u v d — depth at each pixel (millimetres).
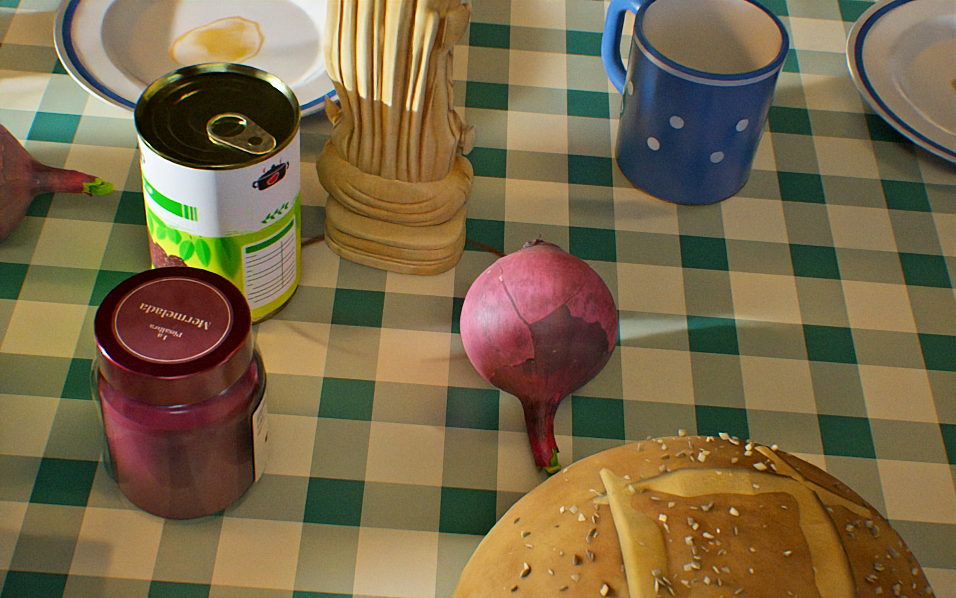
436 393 710
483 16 930
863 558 545
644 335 747
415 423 696
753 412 717
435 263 759
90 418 683
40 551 631
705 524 535
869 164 857
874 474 696
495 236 790
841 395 729
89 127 826
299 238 728
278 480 667
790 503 551
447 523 657
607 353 680
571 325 661
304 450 680
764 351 746
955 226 824
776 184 838
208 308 603
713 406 718
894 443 710
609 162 840
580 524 547
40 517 643
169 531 643
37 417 681
